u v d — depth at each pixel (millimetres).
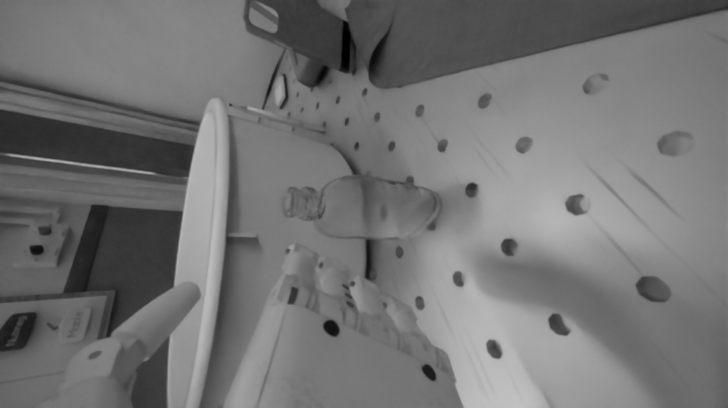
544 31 193
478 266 214
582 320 160
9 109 571
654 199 142
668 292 143
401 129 304
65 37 560
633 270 145
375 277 322
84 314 821
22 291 813
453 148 246
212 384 243
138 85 659
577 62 176
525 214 191
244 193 251
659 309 136
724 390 119
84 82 621
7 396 674
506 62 215
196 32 623
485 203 216
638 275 143
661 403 132
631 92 154
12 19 519
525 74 202
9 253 852
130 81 648
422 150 276
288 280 101
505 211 202
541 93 192
